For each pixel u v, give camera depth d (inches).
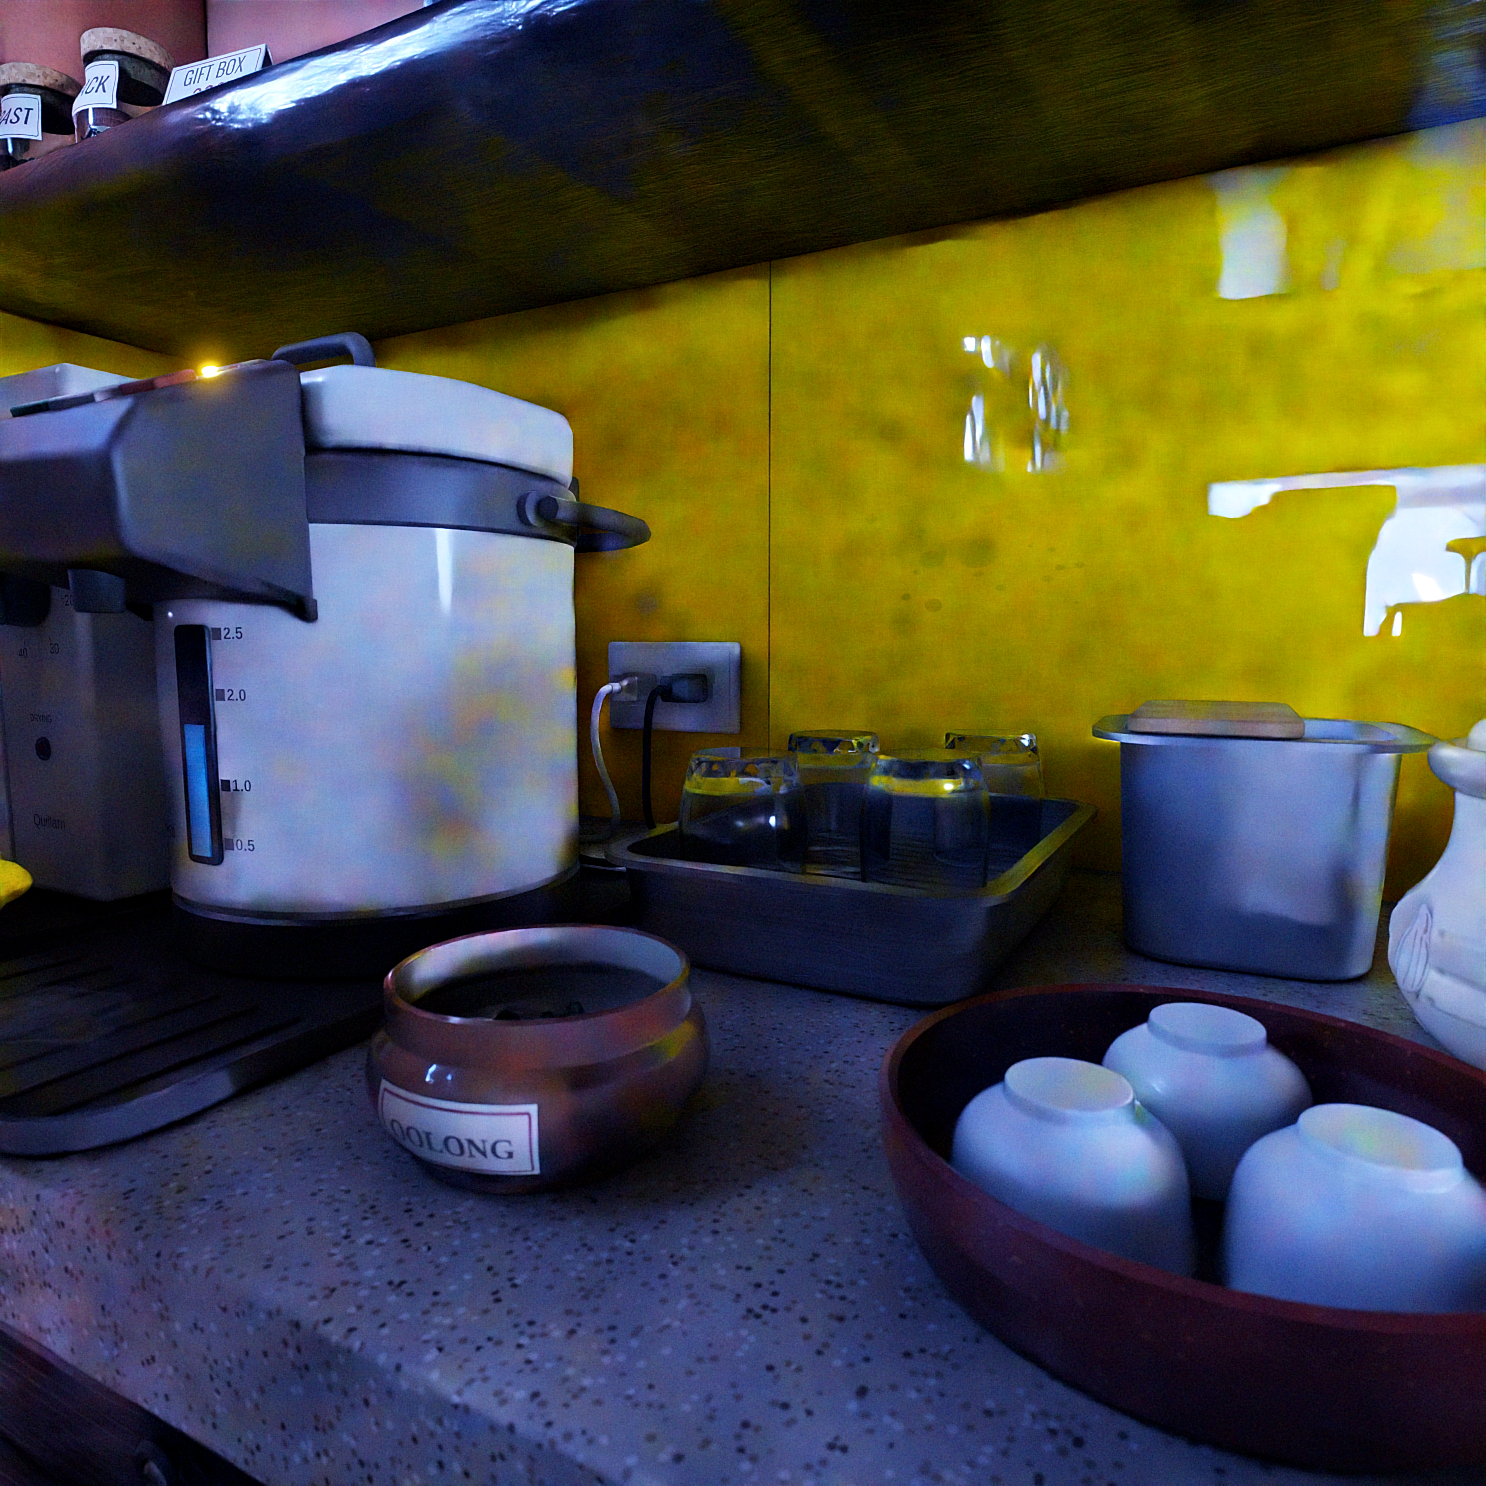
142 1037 14.25
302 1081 13.19
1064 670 25.07
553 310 31.45
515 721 17.56
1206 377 22.90
